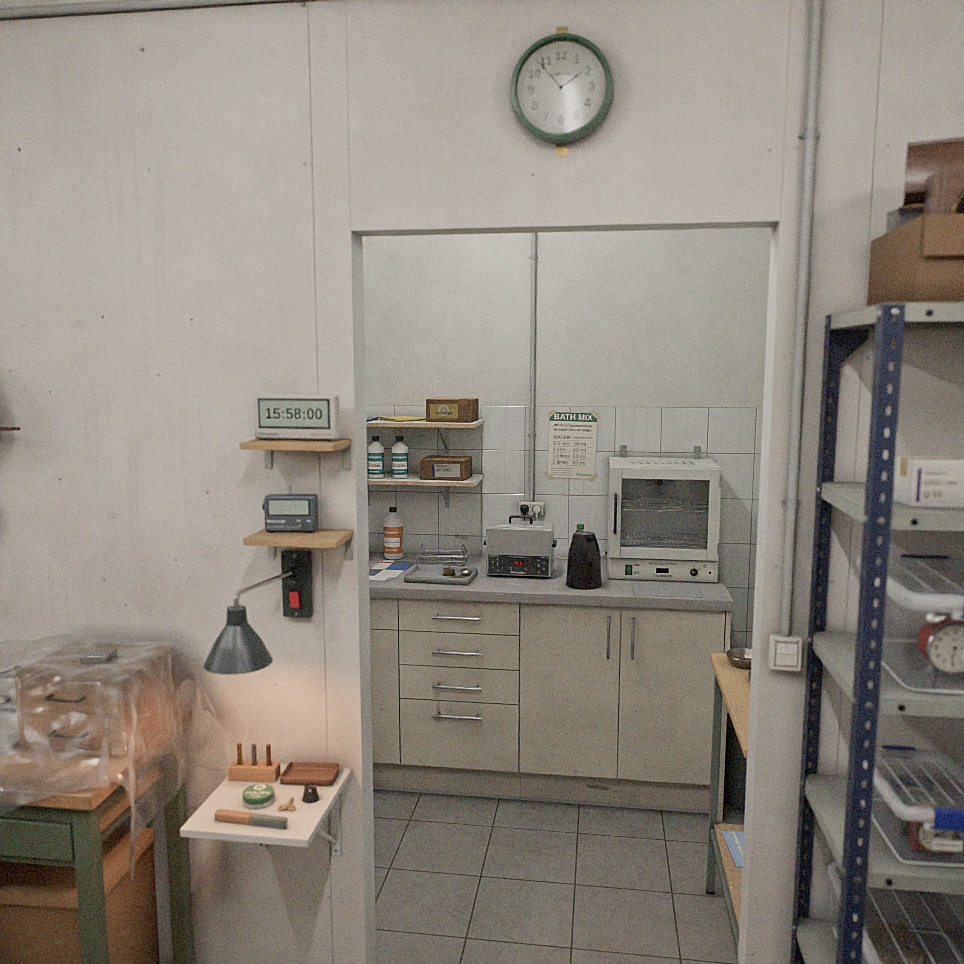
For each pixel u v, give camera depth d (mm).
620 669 3354
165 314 2065
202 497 2116
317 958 2246
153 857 2206
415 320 3868
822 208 1821
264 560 2115
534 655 3397
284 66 1943
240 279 2026
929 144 1572
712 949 2652
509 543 3532
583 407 3810
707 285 3667
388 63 1909
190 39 1966
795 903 2010
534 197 1903
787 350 1871
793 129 1808
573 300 3756
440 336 3862
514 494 3909
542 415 3841
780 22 1784
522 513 3876
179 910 2211
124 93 2005
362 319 2081
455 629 3430
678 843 3234
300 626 2125
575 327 3770
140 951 2145
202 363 2068
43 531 2191
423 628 3449
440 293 3835
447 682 3465
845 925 1616
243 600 2137
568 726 3417
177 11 1961
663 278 3689
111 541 2168
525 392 3841
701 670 3309
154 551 2154
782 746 1992
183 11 1959
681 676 3323
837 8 1765
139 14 1975
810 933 1970
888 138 1785
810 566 1927
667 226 1914
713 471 3392
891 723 1948
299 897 2229
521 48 1865
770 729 1990
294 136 1962
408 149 1929
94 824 1802
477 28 1872
